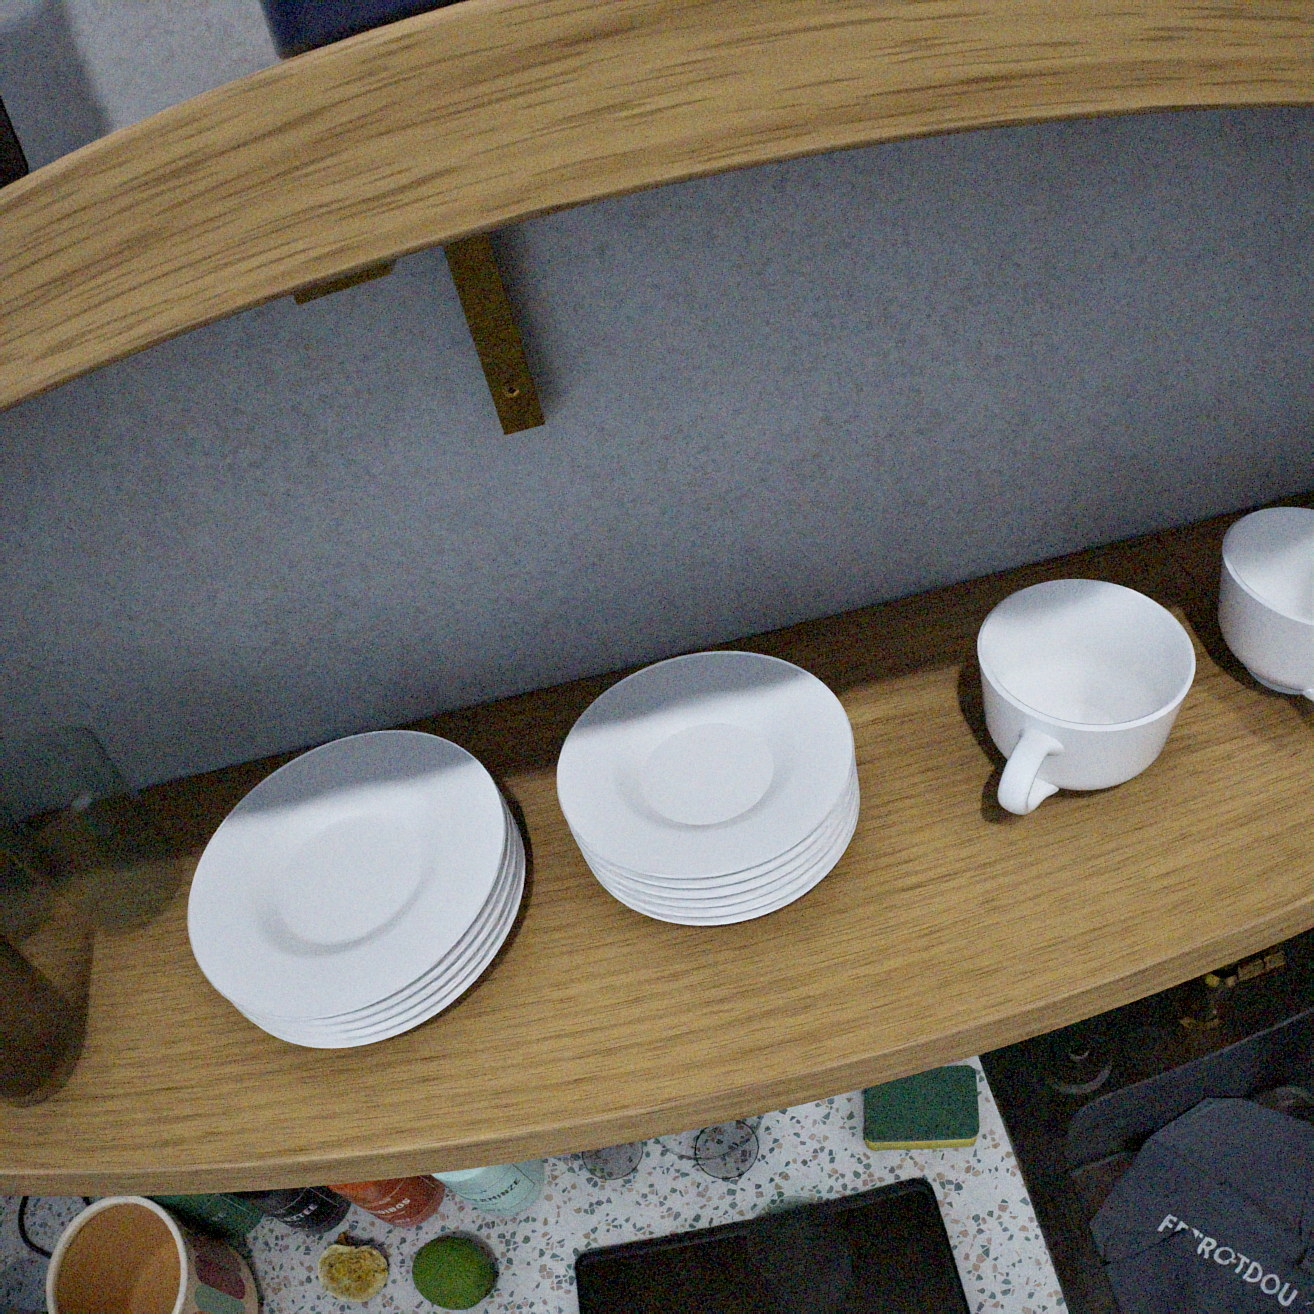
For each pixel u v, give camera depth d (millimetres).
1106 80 112
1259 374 424
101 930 416
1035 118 116
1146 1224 708
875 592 483
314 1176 321
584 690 480
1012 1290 578
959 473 442
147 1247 680
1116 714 380
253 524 405
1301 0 103
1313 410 442
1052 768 340
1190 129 337
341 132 107
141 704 461
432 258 343
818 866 343
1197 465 458
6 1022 379
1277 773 345
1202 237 371
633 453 412
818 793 339
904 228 359
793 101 112
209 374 356
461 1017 348
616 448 410
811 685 382
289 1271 689
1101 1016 729
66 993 388
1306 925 314
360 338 359
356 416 381
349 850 387
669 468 420
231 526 404
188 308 118
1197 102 115
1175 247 374
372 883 371
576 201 118
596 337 375
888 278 373
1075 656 395
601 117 111
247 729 482
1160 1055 686
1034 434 433
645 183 118
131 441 368
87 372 121
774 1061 310
